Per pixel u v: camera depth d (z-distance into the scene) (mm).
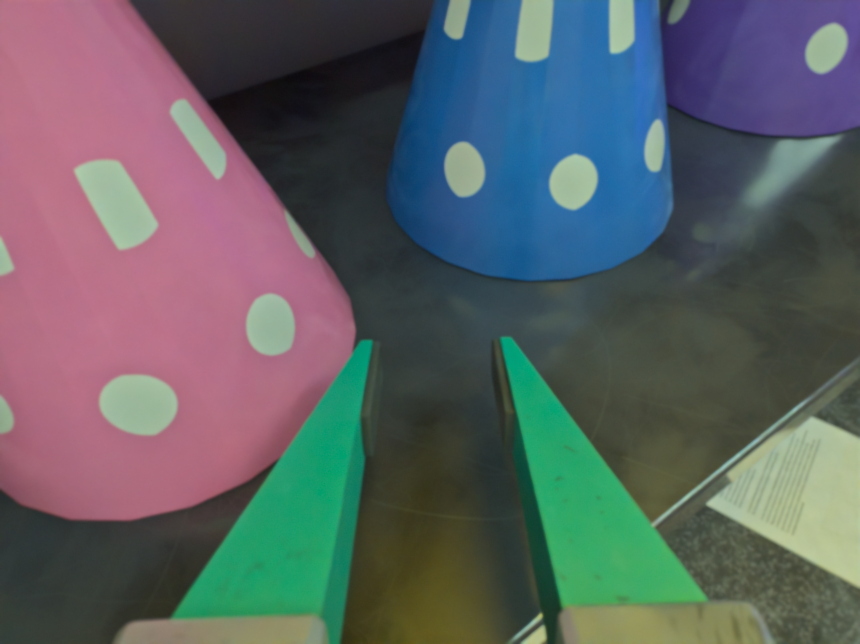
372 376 141
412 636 136
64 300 122
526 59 171
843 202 230
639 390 177
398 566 146
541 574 100
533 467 109
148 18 252
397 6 312
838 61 243
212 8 263
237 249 142
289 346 158
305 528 97
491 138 184
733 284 204
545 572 96
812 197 232
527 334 191
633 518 98
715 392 176
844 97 251
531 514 109
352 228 224
